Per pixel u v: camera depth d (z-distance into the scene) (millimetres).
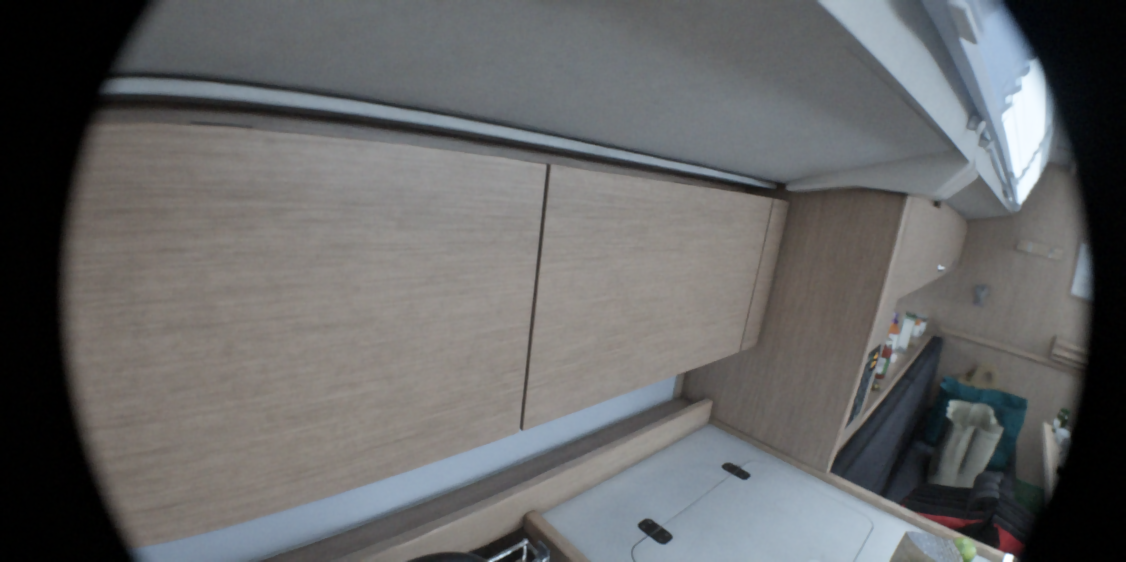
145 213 268
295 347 364
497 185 457
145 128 254
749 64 351
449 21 261
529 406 576
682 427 1062
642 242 646
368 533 636
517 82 360
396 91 353
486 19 264
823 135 572
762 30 288
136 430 290
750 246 886
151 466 302
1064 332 1979
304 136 327
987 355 2297
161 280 285
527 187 483
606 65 341
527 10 258
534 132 514
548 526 723
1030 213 2080
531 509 756
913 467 1832
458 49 297
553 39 295
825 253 922
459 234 443
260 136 307
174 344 300
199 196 289
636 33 295
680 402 1188
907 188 749
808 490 918
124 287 268
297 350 365
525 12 260
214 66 267
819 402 953
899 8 263
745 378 1079
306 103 351
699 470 956
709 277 806
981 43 346
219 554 510
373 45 278
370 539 625
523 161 471
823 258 925
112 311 265
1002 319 2230
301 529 584
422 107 412
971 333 2355
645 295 686
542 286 536
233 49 253
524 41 295
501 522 712
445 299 451
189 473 324
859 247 871
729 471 961
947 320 2446
